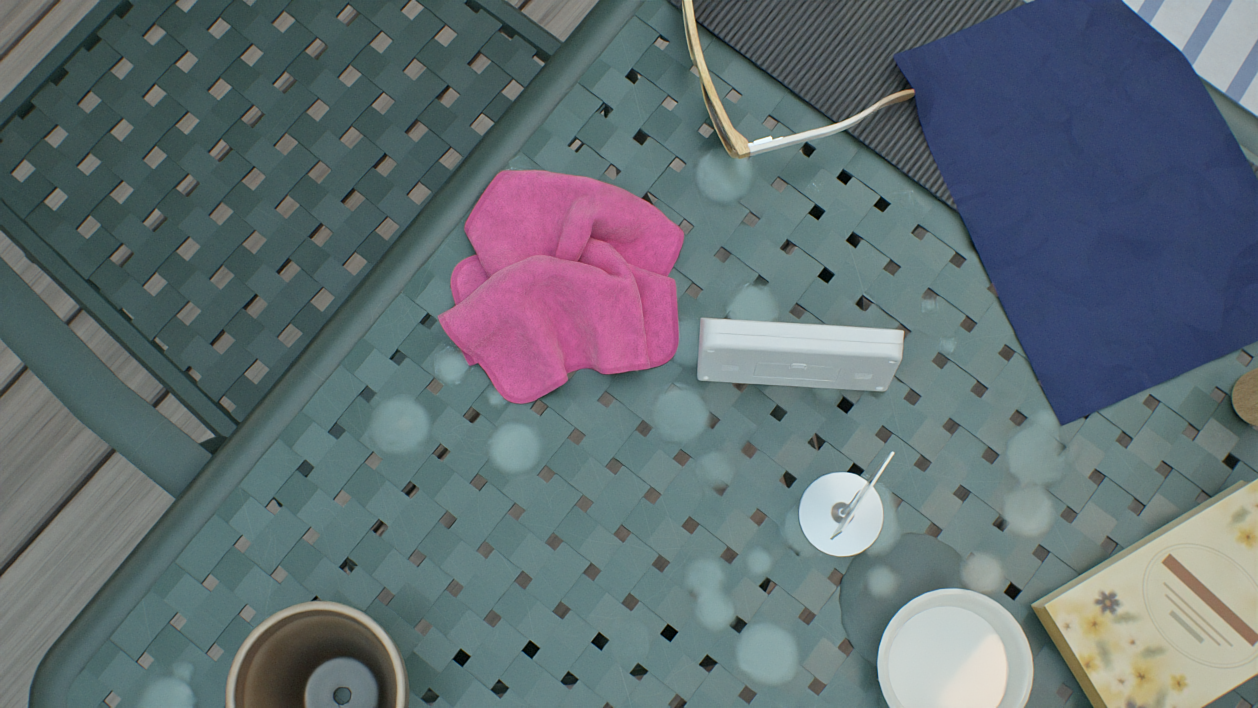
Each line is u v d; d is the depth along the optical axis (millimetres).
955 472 1163
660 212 1188
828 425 1171
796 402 1173
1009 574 1149
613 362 1155
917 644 1129
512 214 1187
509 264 1176
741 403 1173
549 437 1168
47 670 1134
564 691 1133
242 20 1554
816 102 1212
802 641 1139
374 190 1520
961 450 1166
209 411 1475
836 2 1229
